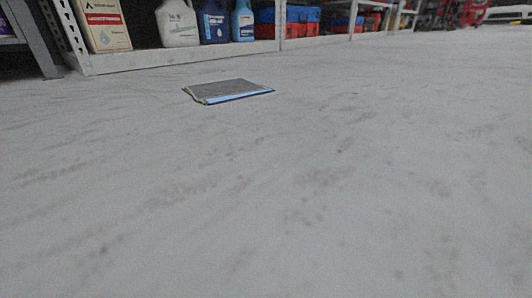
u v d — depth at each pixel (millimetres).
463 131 307
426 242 152
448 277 131
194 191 210
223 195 203
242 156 266
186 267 142
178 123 372
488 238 153
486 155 249
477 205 182
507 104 401
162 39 1139
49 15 1167
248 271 138
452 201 187
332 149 274
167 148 291
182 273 138
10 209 196
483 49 1241
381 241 154
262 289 128
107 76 840
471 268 135
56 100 538
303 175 227
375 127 329
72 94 590
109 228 173
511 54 1012
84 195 210
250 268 140
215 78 727
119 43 971
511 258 140
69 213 189
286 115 389
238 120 375
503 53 1053
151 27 1534
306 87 571
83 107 476
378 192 200
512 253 143
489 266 136
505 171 222
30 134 350
